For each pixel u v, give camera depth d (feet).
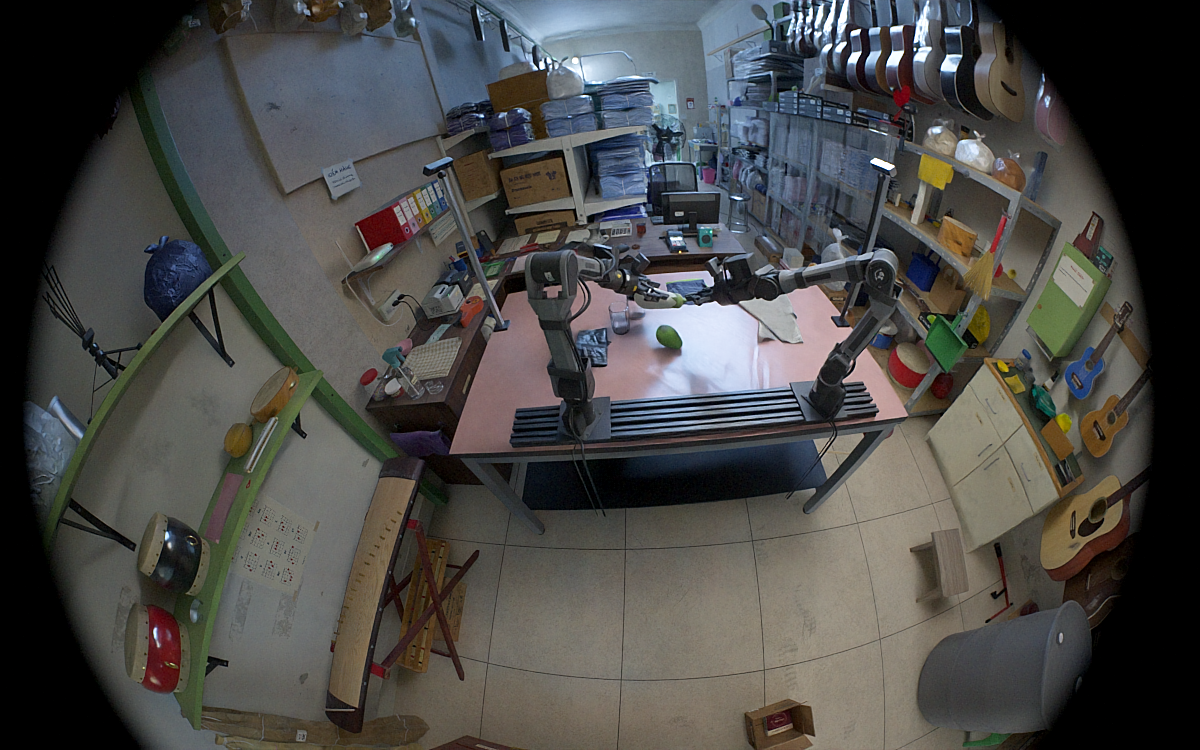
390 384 3.855
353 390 3.853
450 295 4.835
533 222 7.153
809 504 4.103
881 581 3.200
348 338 3.748
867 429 2.437
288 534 2.507
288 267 2.611
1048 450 1.389
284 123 1.806
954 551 2.478
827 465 4.672
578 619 3.979
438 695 3.304
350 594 2.671
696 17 9.677
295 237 2.624
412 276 5.160
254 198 1.885
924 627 2.438
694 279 4.018
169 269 0.881
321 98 2.155
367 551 3.004
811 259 8.356
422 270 5.449
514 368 3.516
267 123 1.579
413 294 5.225
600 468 4.673
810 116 4.773
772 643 3.206
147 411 1.031
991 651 1.027
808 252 8.452
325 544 3.022
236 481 1.684
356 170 3.371
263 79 1.185
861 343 1.749
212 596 1.014
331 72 2.075
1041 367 1.789
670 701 3.011
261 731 0.979
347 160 3.041
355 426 3.574
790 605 3.474
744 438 2.519
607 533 4.774
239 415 2.087
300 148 2.200
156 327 1.081
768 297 2.166
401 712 3.065
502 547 4.868
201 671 0.630
